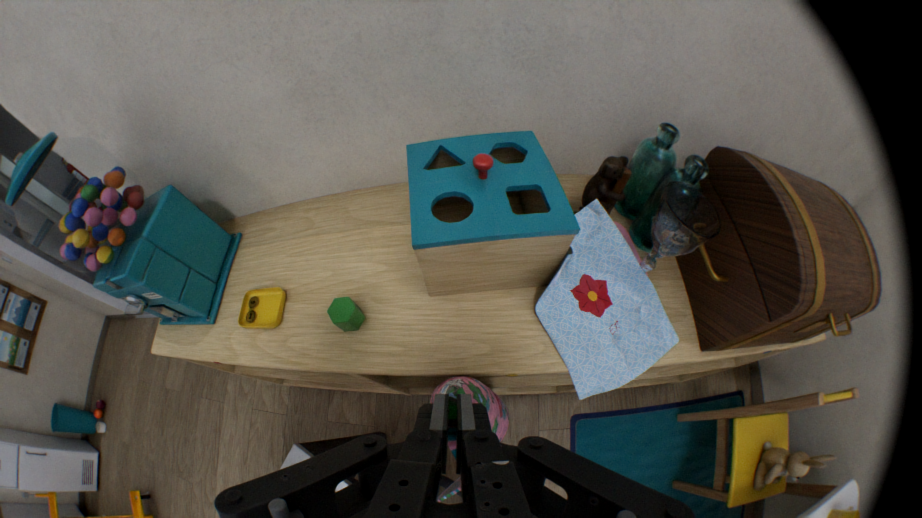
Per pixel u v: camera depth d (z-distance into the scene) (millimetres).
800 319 100
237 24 197
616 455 659
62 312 1272
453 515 55
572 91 259
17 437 693
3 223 1907
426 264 298
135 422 1225
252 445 993
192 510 938
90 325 1525
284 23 208
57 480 834
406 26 219
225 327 461
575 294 324
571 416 755
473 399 194
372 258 428
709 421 566
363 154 420
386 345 371
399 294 393
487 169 254
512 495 52
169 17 158
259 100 312
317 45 241
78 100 208
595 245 315
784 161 155
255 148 399
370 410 936
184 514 938
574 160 370
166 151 372
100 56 162
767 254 125
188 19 171
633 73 200
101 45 148
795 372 316
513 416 810
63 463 920
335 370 377
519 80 266
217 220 589
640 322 284
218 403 1107
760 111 126
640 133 280
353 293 414
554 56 221
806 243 78
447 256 282
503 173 271
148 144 347
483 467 65
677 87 185
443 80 286
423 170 300
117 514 1024
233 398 1096
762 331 149
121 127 294
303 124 360
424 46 242
